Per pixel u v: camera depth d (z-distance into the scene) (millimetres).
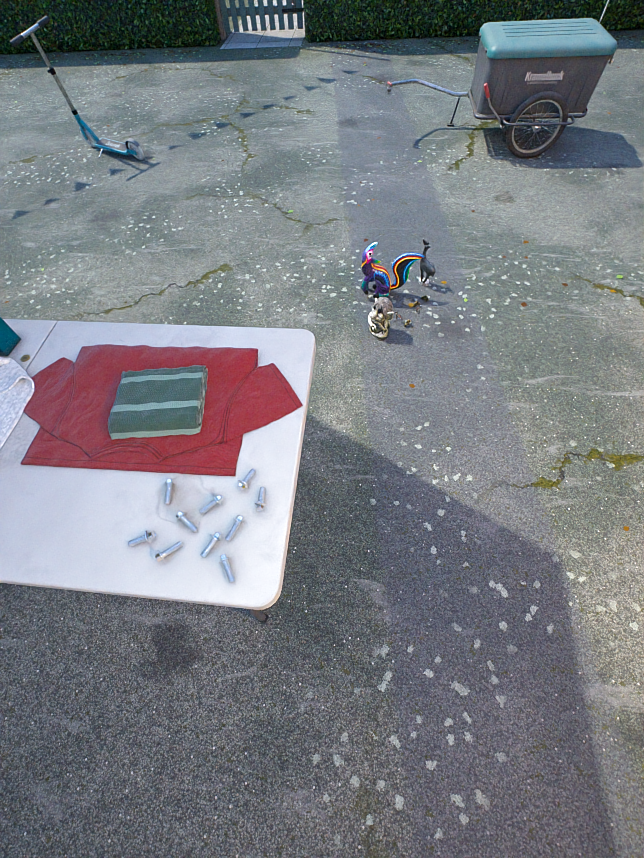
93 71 4525
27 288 2403
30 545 769
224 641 1314
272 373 967
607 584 1347
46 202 2957
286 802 1092
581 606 1315
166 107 3833
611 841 1019
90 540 768
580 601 1323
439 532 1472
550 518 1479
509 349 1938
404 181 2851
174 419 852
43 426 911
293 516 1535
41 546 766
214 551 744
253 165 3102
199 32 4689
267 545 745
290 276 2333
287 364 987
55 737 1198
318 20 4484
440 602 1344
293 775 1122
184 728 1193
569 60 2514
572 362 1874
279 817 1076
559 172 2807
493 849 1023
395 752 1137
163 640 1325
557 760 1110
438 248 2404
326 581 1399
